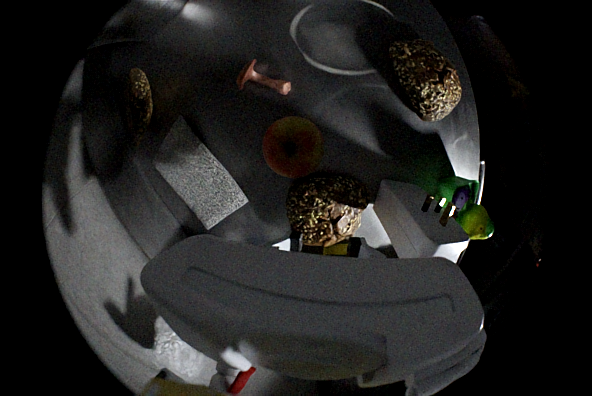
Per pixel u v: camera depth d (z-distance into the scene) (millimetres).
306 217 183
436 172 181
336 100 154
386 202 168
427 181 189
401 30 93
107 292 75
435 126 150
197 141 174
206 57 128
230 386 75
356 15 94
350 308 56
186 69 133
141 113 116
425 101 115
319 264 85
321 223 181
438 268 66
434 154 169
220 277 70
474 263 1117
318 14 100
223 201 212
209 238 104
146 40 85
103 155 116
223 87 150
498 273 606
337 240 211
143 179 202
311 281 71
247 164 197
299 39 121
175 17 77
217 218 226
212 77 143
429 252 92
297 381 301
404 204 136
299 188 184
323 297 61
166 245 212
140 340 79
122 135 158
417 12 63
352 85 144
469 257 1247
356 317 51
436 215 121
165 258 66
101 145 110
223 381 82
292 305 59
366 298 58
